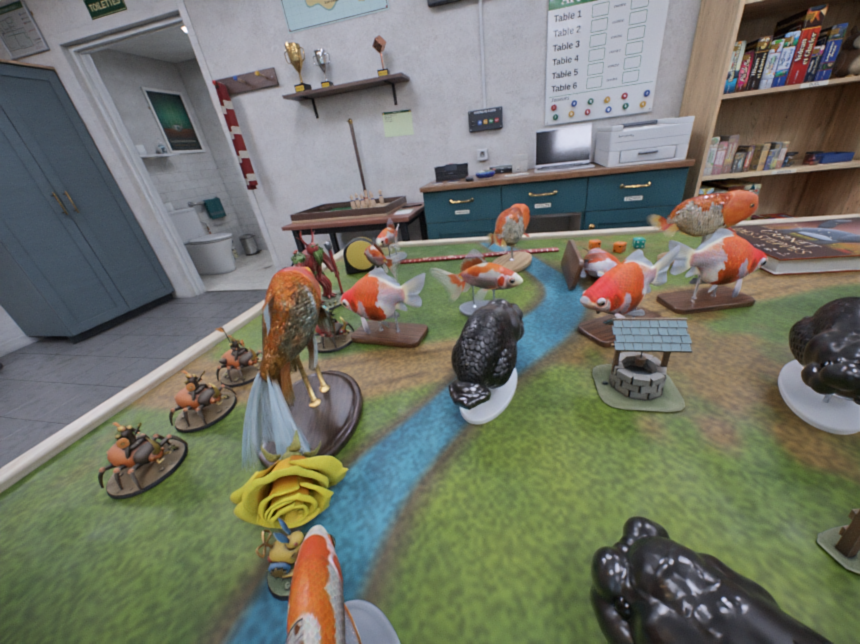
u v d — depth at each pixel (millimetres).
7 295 2521
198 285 3394
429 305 444
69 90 2561
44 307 2497
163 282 3253
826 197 1748
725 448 205
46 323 2592
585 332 332
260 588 166
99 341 2648
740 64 1464
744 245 328
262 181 2593
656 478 193
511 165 2077
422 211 2351
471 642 139
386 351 353
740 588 94
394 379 307
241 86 2263
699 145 1650
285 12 2017
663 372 241
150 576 177
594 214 1782
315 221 2145
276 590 162
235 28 2118
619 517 176
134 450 230
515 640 138
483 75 1955
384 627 143
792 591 142
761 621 85
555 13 1757
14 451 1591
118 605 167
